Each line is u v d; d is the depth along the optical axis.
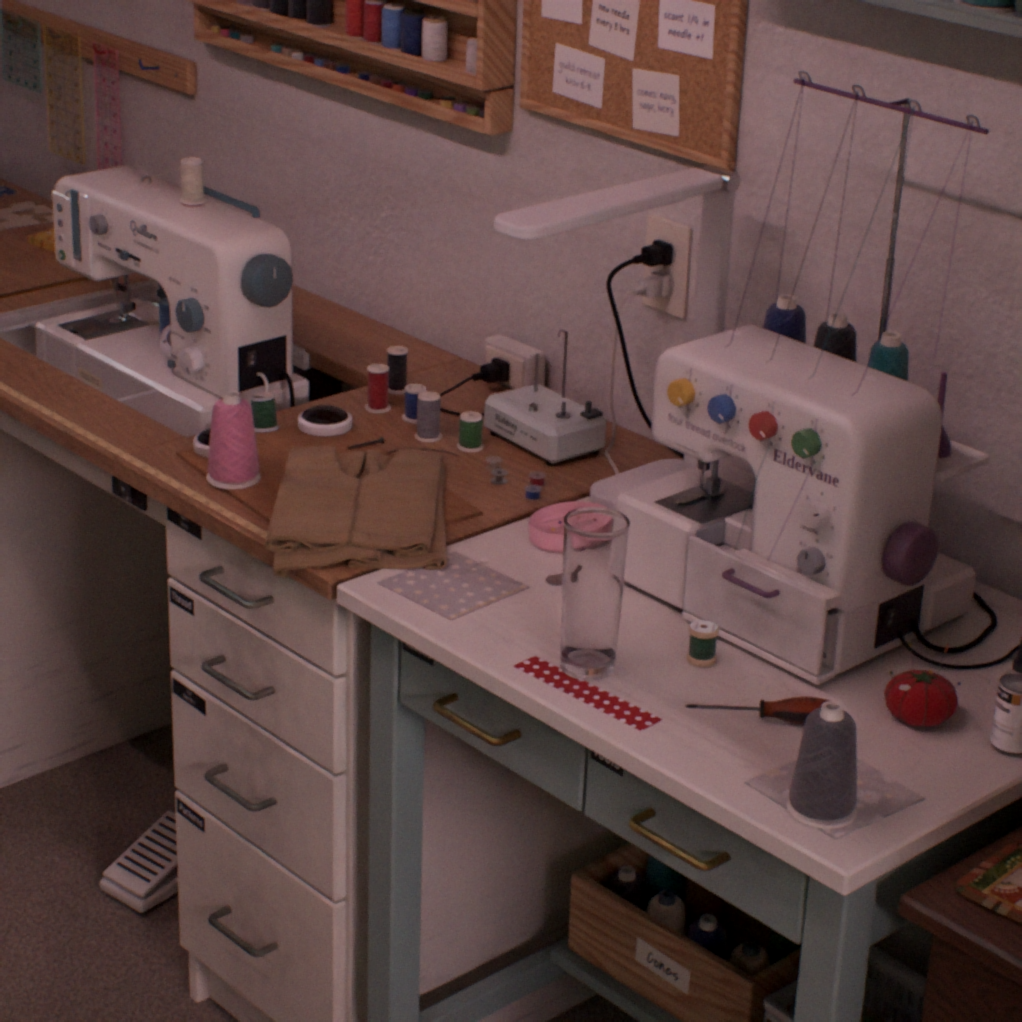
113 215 2.886
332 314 3.113
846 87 2.386
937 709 2.092
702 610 2.266
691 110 2.547
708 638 2.198
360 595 2.329
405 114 2.952
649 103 2.593
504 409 2.693
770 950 2.608
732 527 2.278
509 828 2.723
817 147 2.437
